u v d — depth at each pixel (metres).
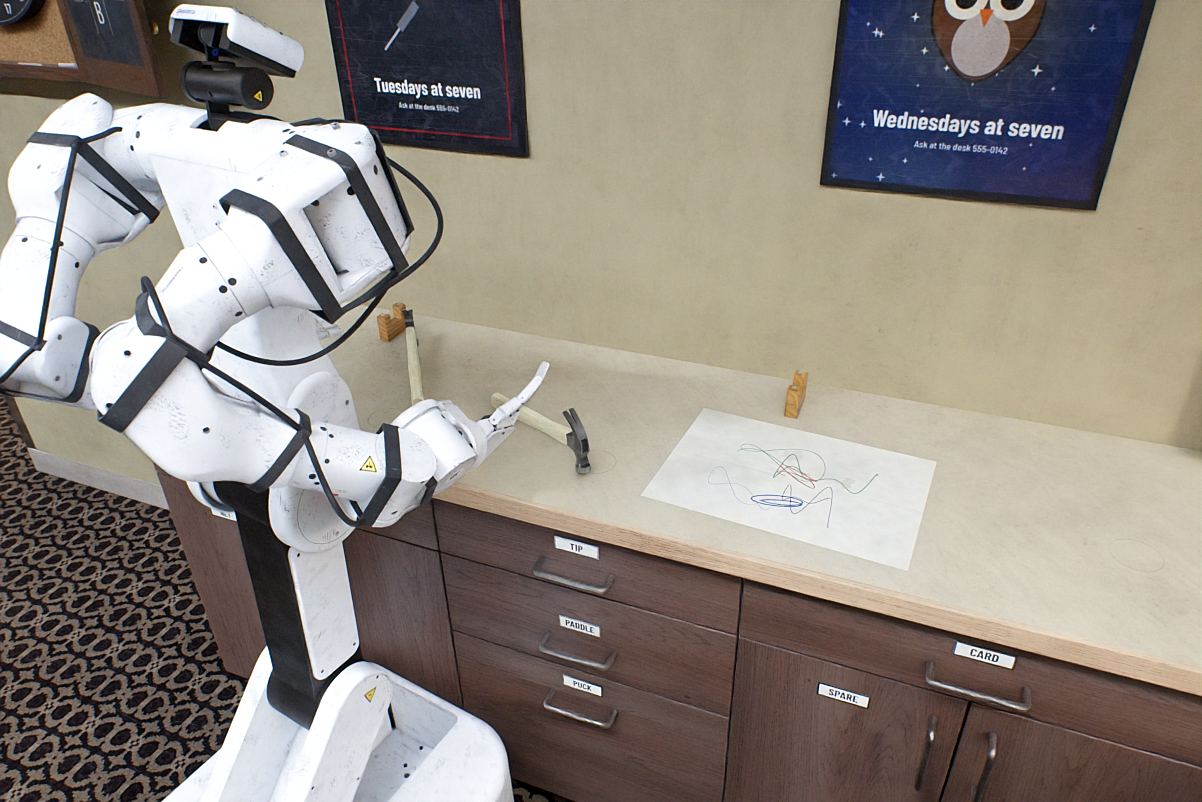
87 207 1.072
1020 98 1.300
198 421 0.813
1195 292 1.347
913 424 1.549
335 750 1.340
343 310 0.898
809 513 1.336
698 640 1.409
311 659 1.304
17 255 1.025
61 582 2.544
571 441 1.426
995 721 1.250
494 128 1.671
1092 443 1.485
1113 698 1.152
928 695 1.275
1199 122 1.238
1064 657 1.120
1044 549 1.254
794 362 1.679
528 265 1.811
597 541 1.388
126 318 2.432
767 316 1.654
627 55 1.513
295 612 1.258
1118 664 1.093
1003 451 1.471
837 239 1.527
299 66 1.001
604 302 1.783
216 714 2.121
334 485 0.930
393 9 1.632
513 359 1.797
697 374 1.725
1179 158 1.269
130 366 0.772
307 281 0.851
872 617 1.245
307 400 1.086
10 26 2.040
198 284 0.805
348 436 0.940
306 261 0.842
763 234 1.576
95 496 2.907
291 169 0.839
